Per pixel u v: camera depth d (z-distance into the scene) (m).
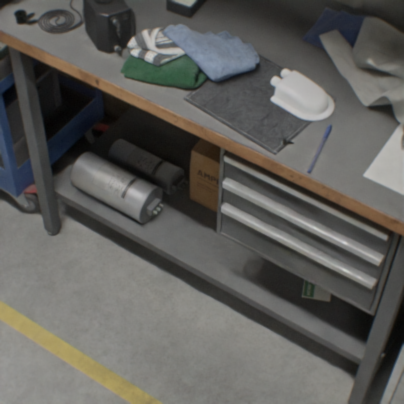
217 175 2.392
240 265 2.390
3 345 2.414
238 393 2.324
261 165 1.773
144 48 1.874
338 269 1.903
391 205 1.660
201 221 2.494
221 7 2.079
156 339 2.435
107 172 2.461
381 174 1.714
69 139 2.731
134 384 2.338
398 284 1.831
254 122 1.804
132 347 2.416
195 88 1.873
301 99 1.807
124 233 2.487
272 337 2.444
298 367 2.379
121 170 2.474
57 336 2.436
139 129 2.745
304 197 1.807
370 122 1.816
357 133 1.793
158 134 2.731
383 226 1.746
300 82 1.831
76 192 2.562
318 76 1.913
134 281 2.568
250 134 1.780
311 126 1.804
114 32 1.910
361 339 2.233
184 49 1.872
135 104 1.890
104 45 1.938
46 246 2.651
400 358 1.938
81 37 1.994
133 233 2.461
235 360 2.392
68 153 2.919
